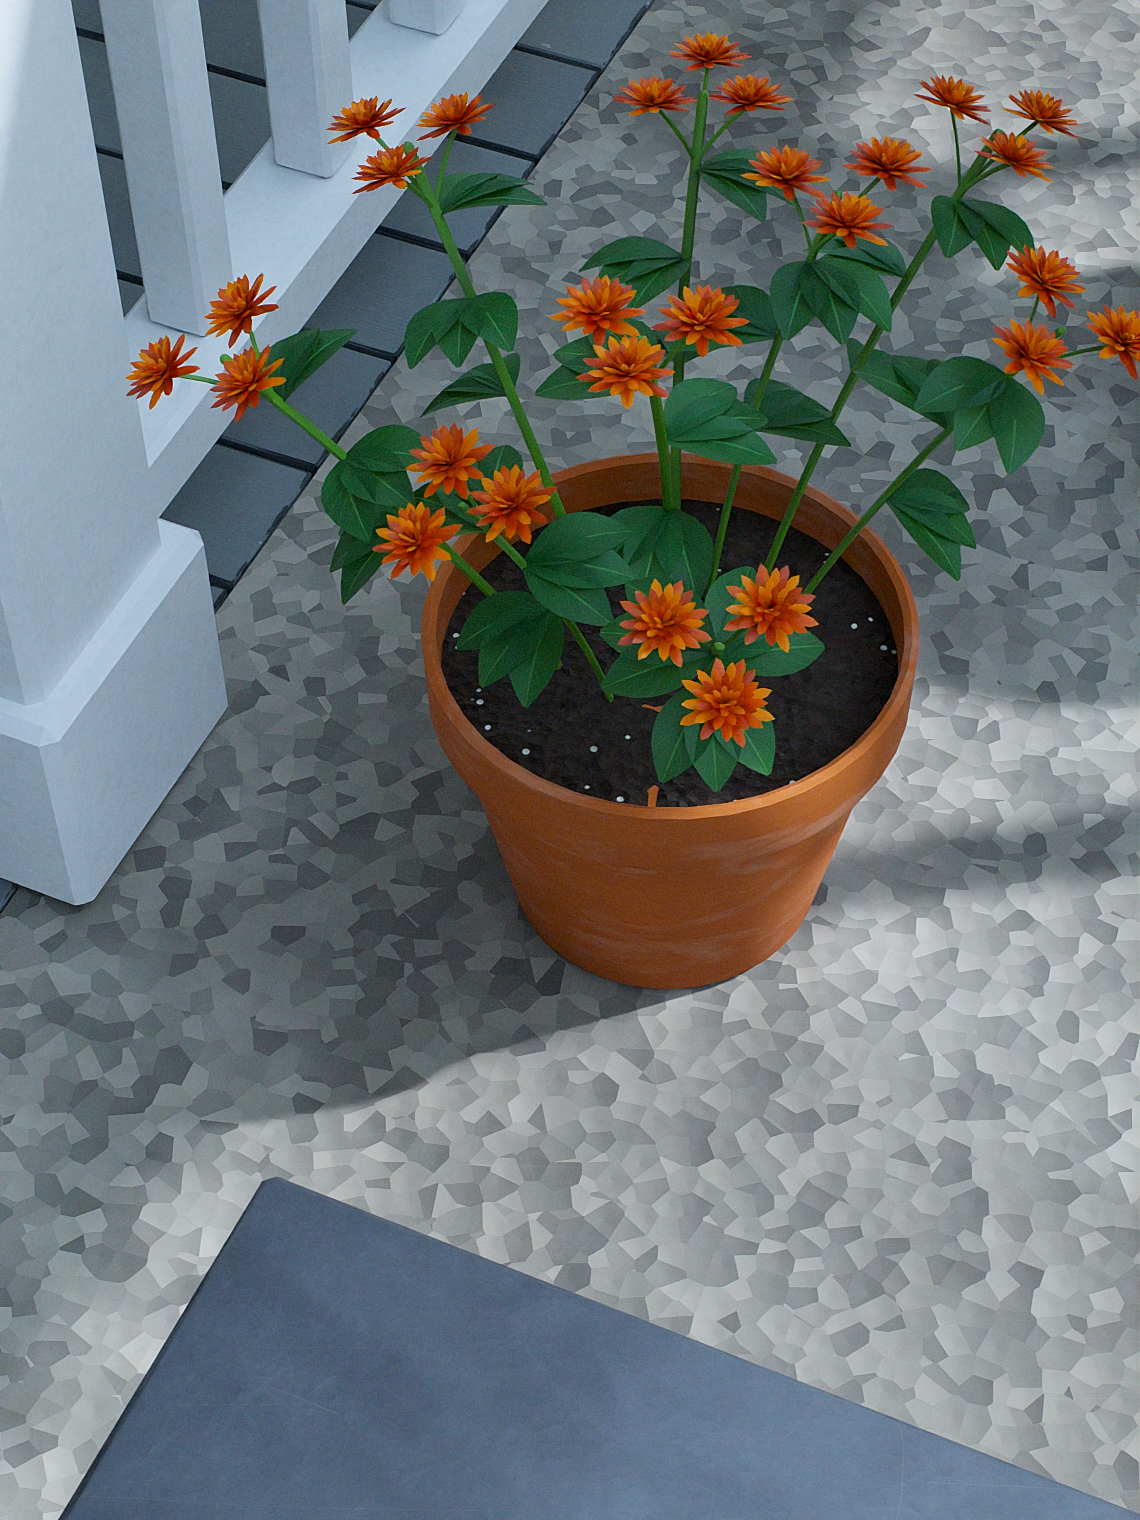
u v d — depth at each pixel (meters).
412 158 1.120
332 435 1.511
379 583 1.447
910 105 1.681
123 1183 1.229
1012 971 1.294
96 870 1.307
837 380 1.536
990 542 1.460
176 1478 1.139
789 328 1.082
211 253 1.340
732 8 1.741
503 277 1.590
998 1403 1.161
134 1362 1.176
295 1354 1.173
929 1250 1.205
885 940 1.305
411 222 1.617
